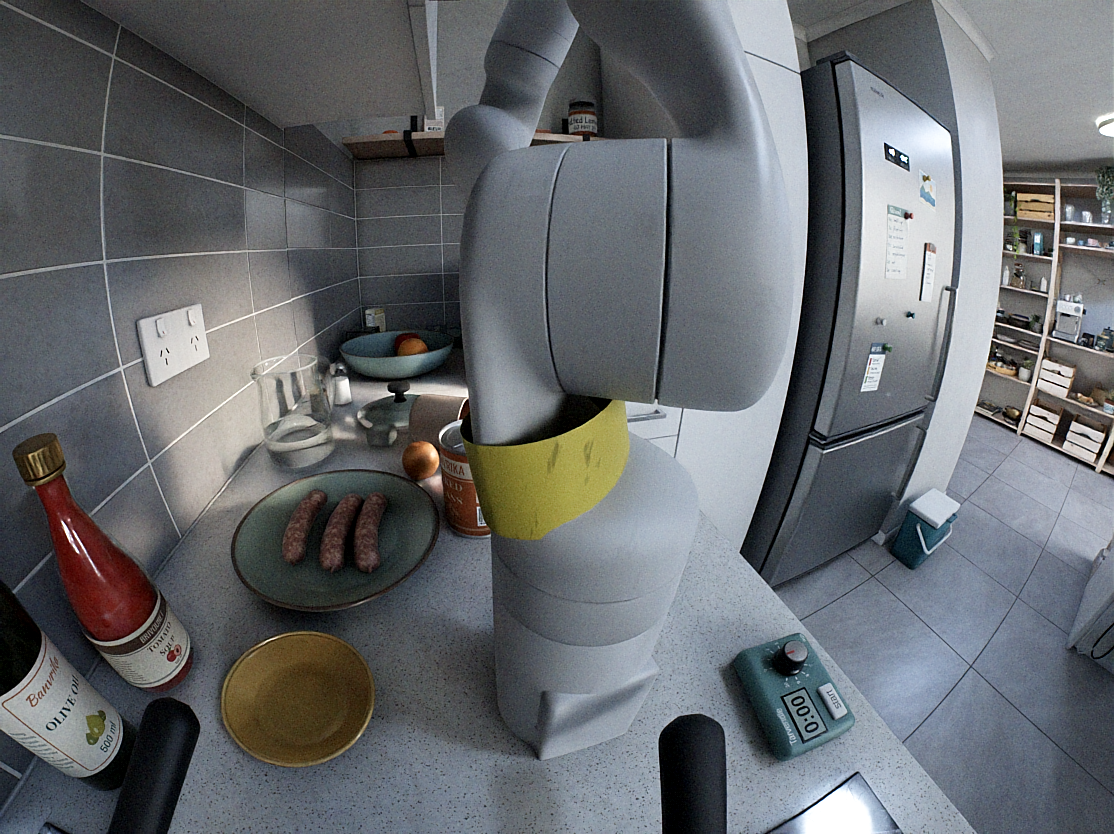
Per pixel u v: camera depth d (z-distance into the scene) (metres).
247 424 0.520
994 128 0.666
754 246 0.077
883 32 0.791
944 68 0.594
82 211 0.205
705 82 0.096
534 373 0.118
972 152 0.675
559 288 0.097
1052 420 1.051
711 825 0.062
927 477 1.056
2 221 0.121
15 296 0.142
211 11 0.228
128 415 0.273
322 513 0.394
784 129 0.768
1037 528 0.632
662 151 0.091
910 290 0.775
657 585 0.120
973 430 1.695
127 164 0.254
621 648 0.128
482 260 0.104
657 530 0.118
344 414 0.685
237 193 0.489
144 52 0.228
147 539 0.267
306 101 0.516
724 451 0.989
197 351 0.392
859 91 0.602
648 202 0.086
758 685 0.168
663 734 0.110
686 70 0.107
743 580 0.286
